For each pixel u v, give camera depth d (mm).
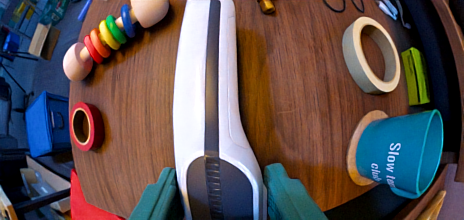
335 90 171
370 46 190
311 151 157
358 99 173
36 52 607
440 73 184
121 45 157
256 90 163
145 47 160
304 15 185
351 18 195
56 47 806
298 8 186
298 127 160
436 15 157
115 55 154
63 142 548
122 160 135
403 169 79
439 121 76
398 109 179
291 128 159
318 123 163
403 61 197
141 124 146
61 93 757
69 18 872
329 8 193
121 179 130
